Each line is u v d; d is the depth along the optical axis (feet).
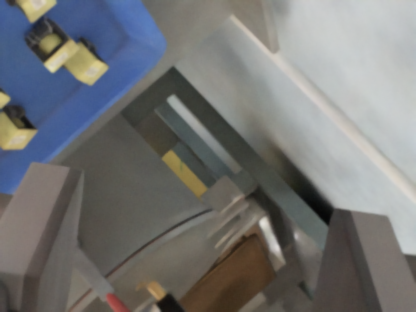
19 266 0.346
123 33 3.415
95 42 3.327
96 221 4.693
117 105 3.870
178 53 3.890
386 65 3.305
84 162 4.831
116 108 3.886
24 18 2.907
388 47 3.145
